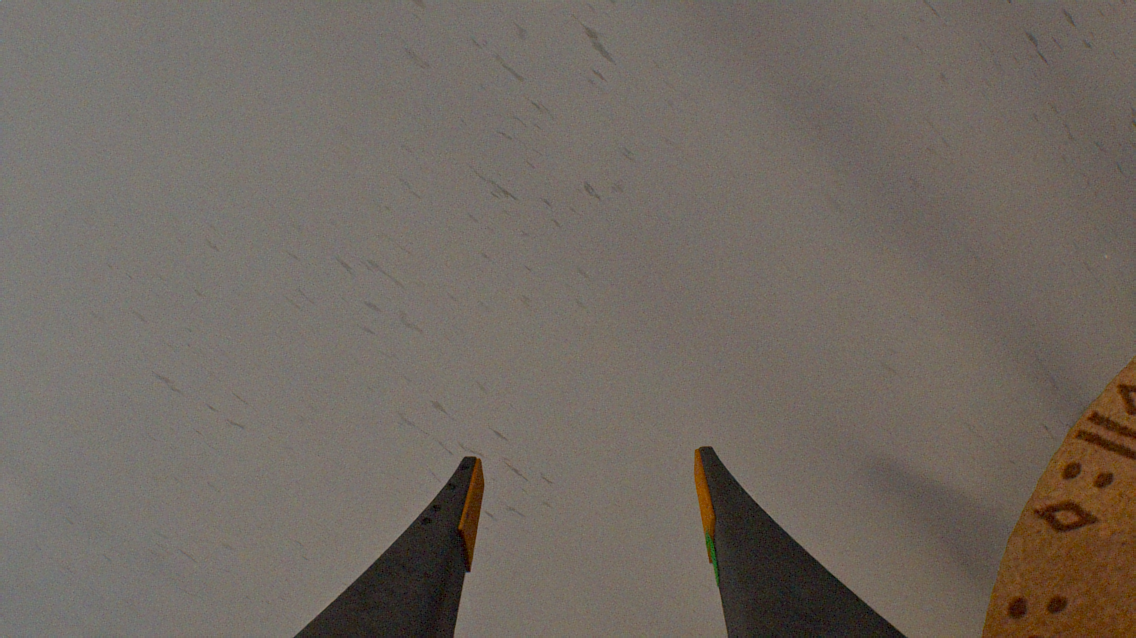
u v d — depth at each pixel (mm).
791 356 359
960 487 390
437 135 313
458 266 335
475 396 364
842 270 336
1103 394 290
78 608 439
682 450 371
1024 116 301
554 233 330
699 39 293
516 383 358
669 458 373
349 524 397
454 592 168
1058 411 361
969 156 315
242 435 377
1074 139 304
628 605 427
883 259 329
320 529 399
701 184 324
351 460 387
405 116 310
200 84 303
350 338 357
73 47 297
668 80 303
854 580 405
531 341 349
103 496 396
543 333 347
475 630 427
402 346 355
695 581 414
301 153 315
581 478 383
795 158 312
